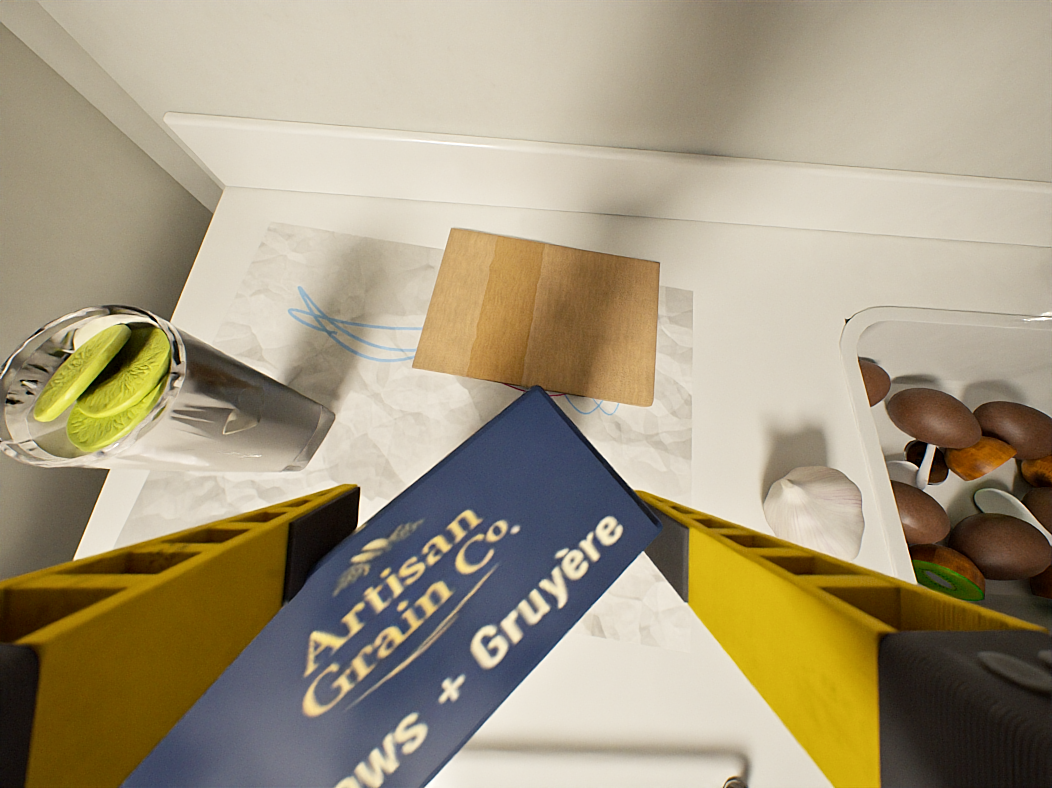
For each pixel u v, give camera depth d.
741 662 0.055
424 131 0.297
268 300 0.314
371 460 0.276
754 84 0.251
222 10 0.225
